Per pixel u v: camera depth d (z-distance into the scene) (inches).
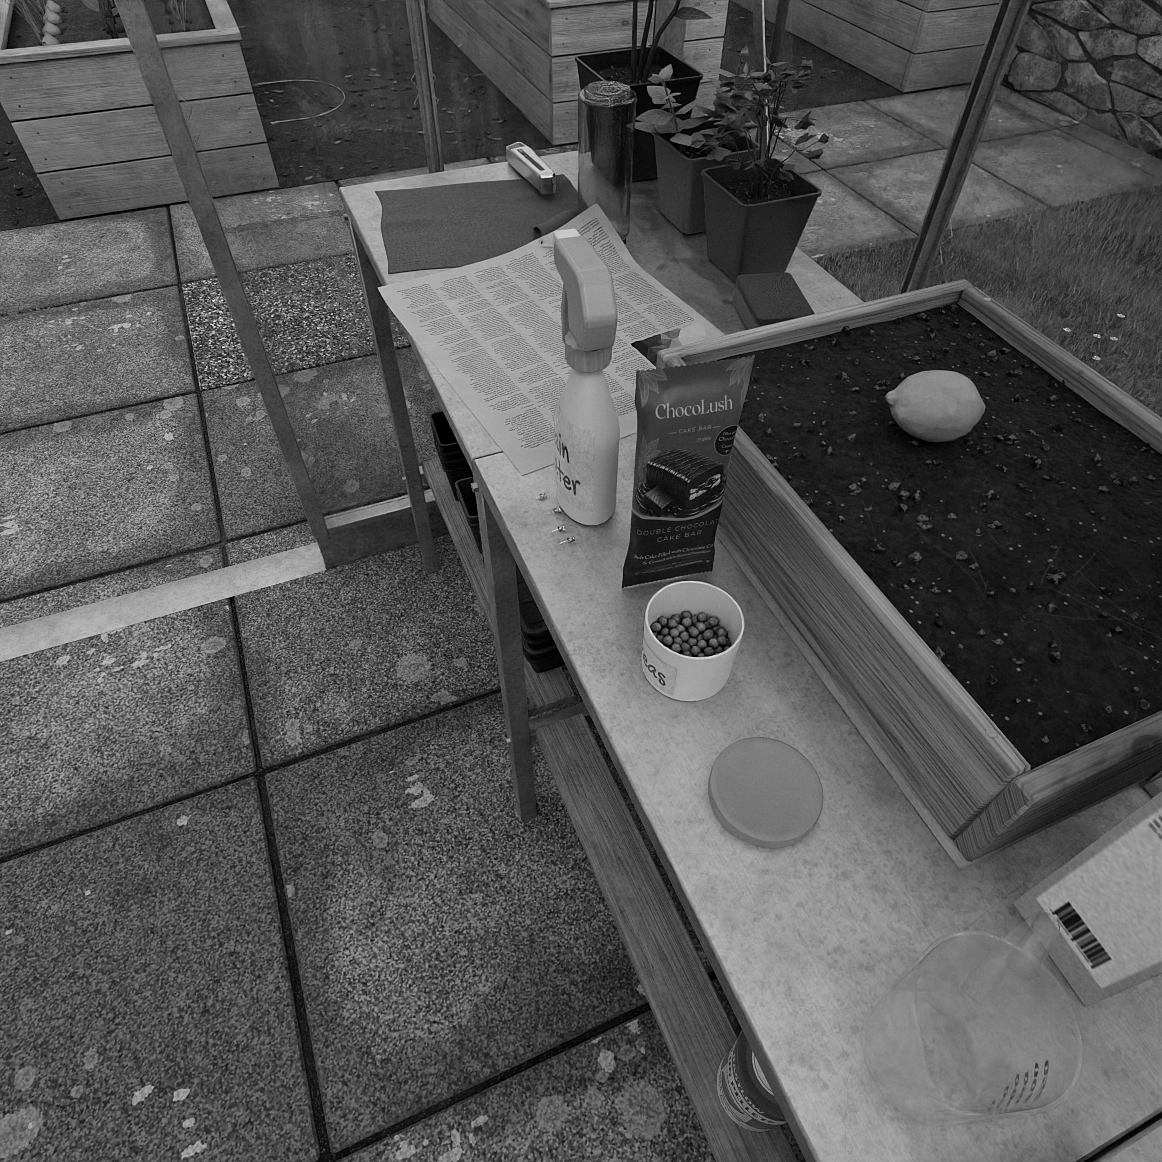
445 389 30.74
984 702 17.80
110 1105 41.51
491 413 29.76
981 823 17.36
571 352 21.86
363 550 66.35
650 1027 44.22
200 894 48.65
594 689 21.83
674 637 21.86
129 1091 41.93
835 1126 15.35
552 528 25.87
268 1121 41.16
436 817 52.15
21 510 70.32
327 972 45.90
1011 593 19.97
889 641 18.56
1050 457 23.39
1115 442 23.94
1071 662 18.52
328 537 63.77
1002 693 17.98
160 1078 42.33
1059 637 19.02
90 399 80.92
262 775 54.34
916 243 33.16
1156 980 17.15
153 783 53.46
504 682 38.79
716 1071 32.77
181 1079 42.31
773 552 22.50
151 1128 40.89
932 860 18.82
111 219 106.69
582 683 22.01
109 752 54.91
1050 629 19.18
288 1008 44.61
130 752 54.94
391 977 45.77
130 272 97.55
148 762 54.46
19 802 52.42
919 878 18.53
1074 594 19.96
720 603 21.70
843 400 25.07
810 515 20.85
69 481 72.87
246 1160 40.08
